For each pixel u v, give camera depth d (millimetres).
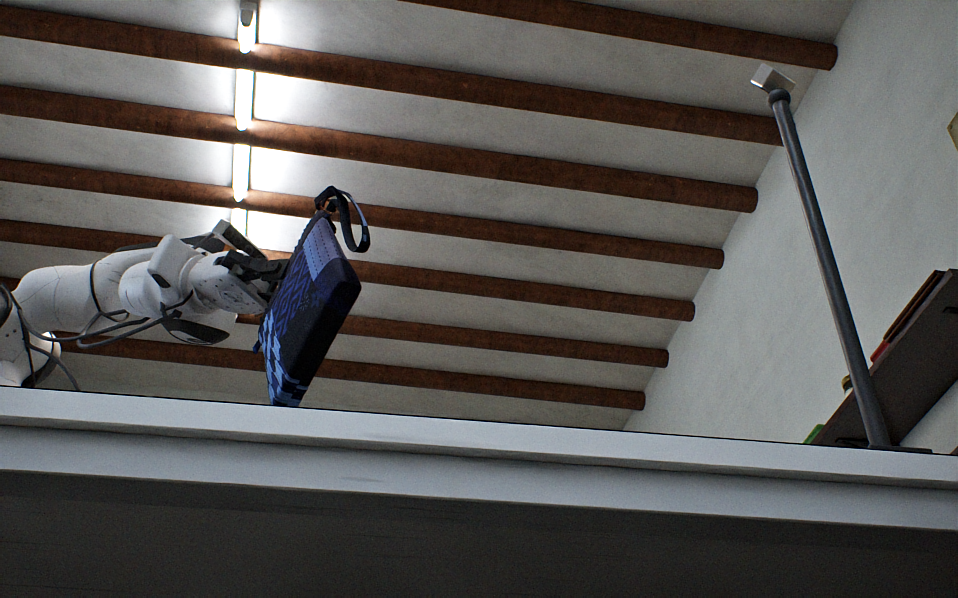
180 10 3111
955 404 2437
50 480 839
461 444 890
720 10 3132
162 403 873
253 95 3350
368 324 4137
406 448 886
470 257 3930
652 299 4080
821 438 2618
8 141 3482
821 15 3149
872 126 2939
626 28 3094
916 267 2653
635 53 3245
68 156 3534
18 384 1799
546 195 3695
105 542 1004
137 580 1064
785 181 3440
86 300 1762
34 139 3477
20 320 1762
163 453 856
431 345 4327
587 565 1051
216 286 1528
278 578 1064
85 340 4209
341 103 3378
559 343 4255
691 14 3141
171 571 1050
